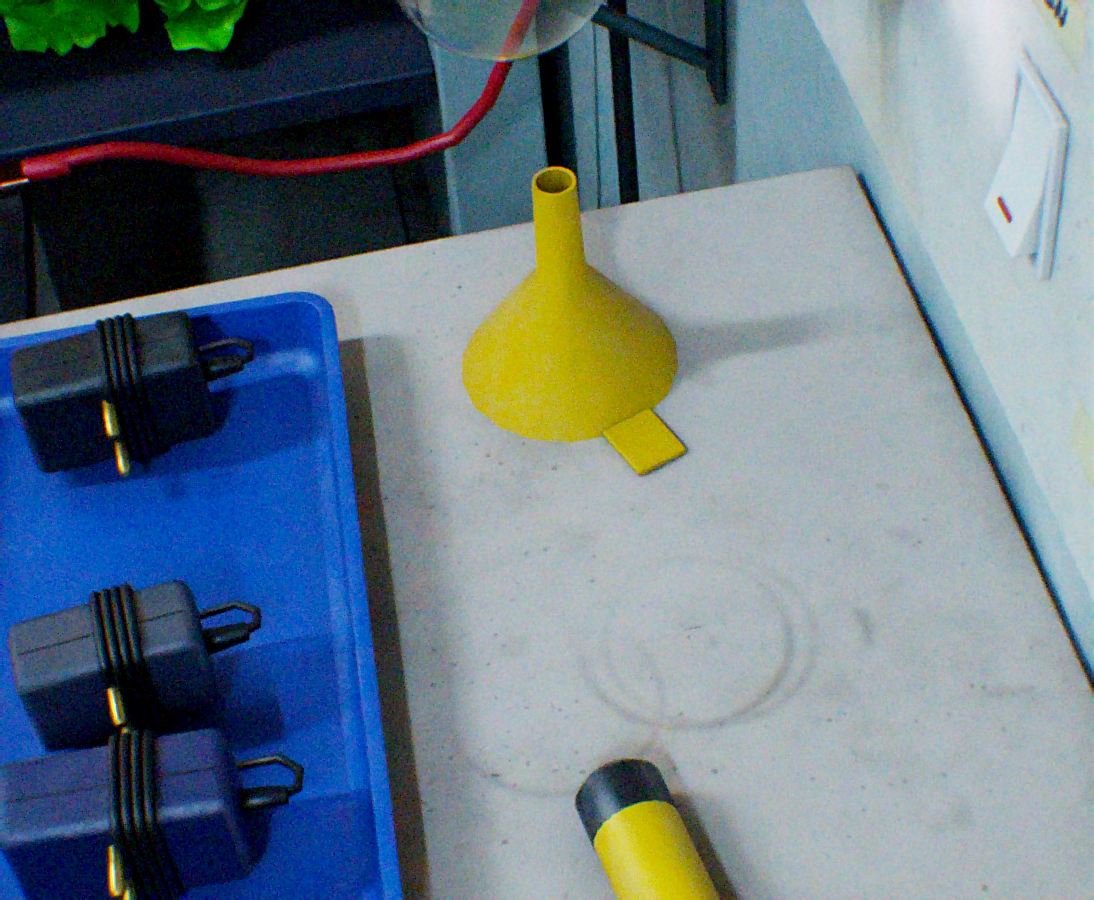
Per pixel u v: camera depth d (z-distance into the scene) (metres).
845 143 0.854
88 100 1.660
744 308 0.786
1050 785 0.638
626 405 0.749
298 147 2.170
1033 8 0.455
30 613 0.710
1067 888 0.613
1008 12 0.472
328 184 2.127
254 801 0.617
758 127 1.014
